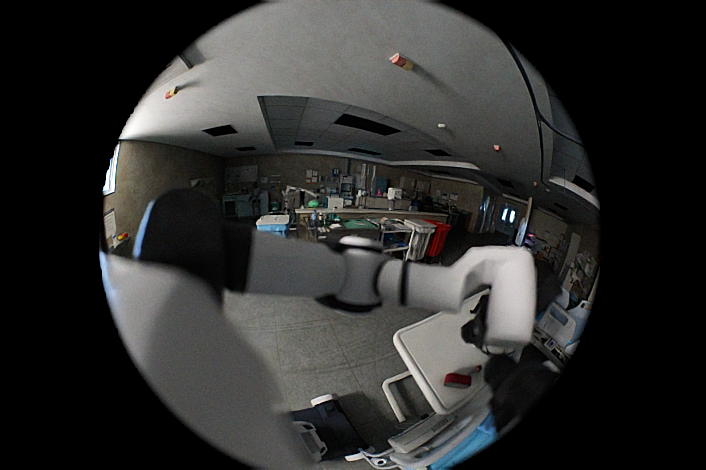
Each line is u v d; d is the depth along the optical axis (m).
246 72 0.519
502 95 0.374
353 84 0.948
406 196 8.133
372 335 1.416
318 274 0.208
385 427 0.488
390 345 1.293
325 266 0.216
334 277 0.227
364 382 0.911
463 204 6.553
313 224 1.819
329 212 2.167
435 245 2.777
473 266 0.153
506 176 2.311
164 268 0.057
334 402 0.613
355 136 3.183
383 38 0.331
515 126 0.607
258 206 4.874
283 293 0.182
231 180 4.402
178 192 0.091
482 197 5.519
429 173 7.472
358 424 0.530
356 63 0.634
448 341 0.442
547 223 3.383
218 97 0.696
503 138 0.971
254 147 3.409
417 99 1.022
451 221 6.720
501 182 3.571
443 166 4.072
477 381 0.236
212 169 3.323
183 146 1.518
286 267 0.176
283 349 1.122
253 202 4.605
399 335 0.498
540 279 2.106
